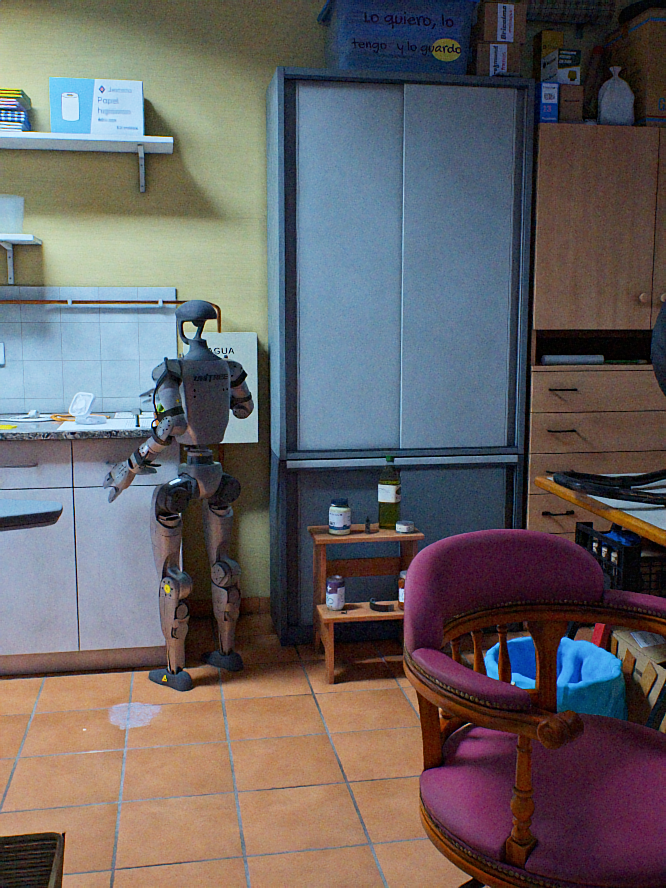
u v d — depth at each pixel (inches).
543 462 144.96
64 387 146.34
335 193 134.99
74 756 106.62
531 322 142.59
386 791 98.94
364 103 133.97
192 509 152.93
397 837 90.28
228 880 83.39
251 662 135.40
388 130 135.10
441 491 143.24
